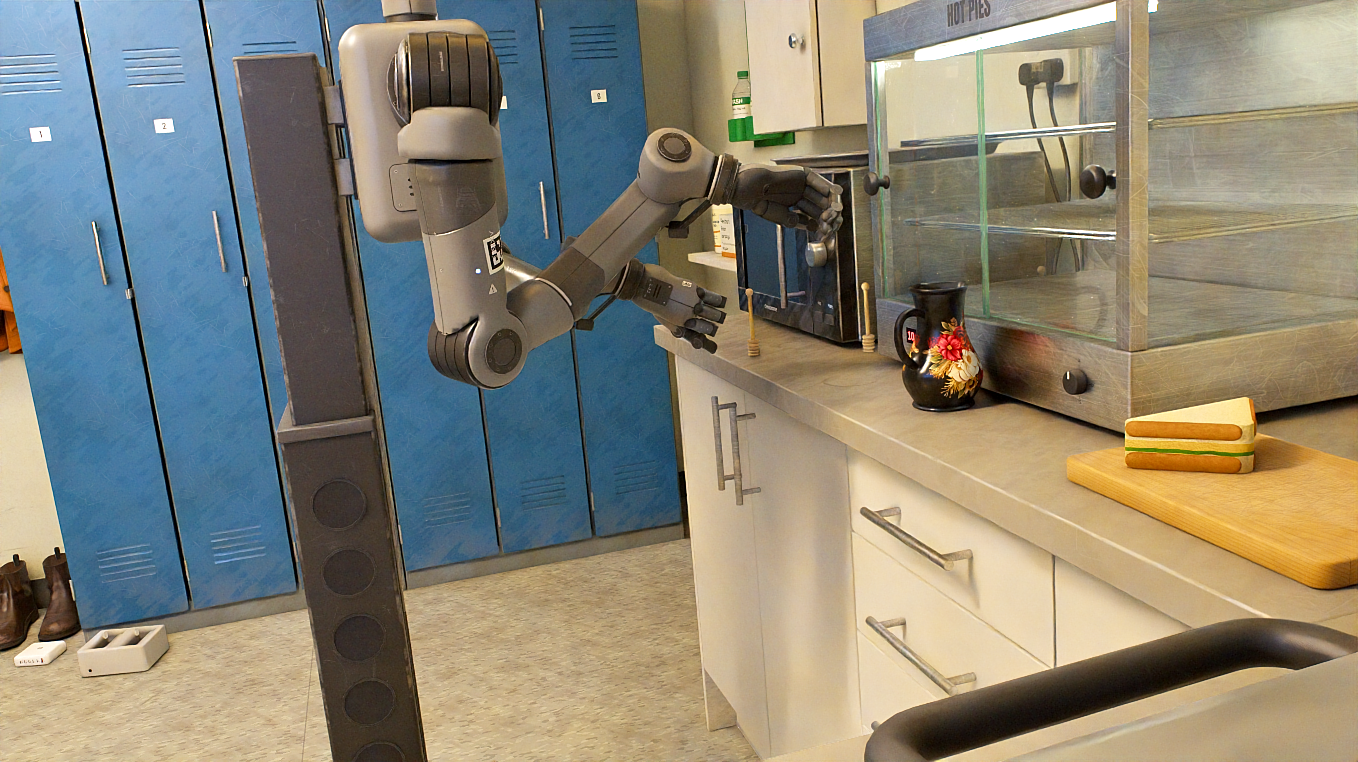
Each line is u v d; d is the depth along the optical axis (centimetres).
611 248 132.5
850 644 150.6
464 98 109.3
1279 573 76.7
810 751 59.4
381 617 132.9
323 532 129.2
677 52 370.2
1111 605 92.7
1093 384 113.3
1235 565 78.9
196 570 310.5
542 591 321.0
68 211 285.5
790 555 169.3
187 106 289.3
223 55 289.7
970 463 108.7
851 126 257.6
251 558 314.3
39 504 336.9
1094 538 87.2
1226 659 46.9
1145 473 94.3
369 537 130.8
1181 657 46.3
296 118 121.7
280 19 292.2
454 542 330.9
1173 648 46.5
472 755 233.5
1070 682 44.7
